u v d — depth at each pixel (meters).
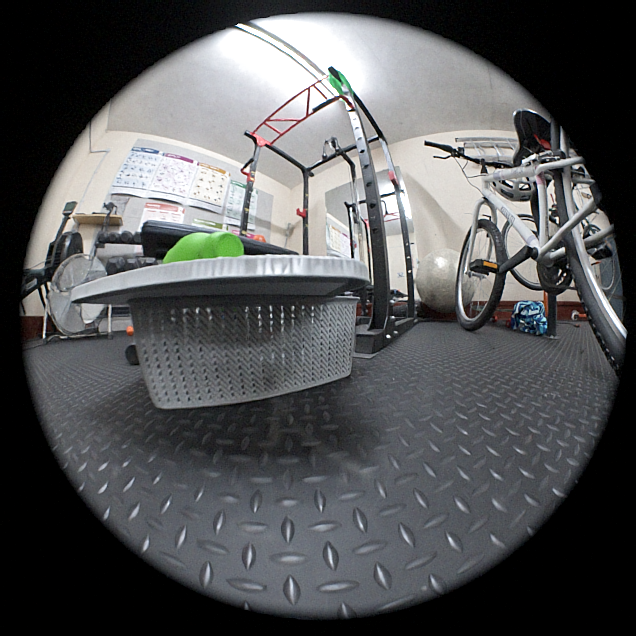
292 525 0.050
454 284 1.003
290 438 0.138
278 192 2.524
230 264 0.100
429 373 0.274
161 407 0.141
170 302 0.149
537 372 0.148
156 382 0.140
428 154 1.311
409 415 0.162
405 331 0.848
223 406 0.184
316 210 2.409
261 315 0.211
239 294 0.190
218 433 0.130
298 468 0.101
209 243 0.132
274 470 0.096
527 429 0.067
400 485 0.075
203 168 1.408
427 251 1.550
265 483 0.082
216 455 0.100
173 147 0.967
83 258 0.310
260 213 2.269
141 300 0.126
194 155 1.249
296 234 2.683
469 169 1.062
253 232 2.207
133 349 0.260
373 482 0.083
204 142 1.216
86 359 0.180
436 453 0.096
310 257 0.113
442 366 0.297
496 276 0.441
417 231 1.588
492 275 1.151
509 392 0.139
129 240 0.767
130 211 0.848
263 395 0.214
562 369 0.106
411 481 0.076
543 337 0.312
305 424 0.162
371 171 0.536
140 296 0.120
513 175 0.213
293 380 0.238
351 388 0.250
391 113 1.033
